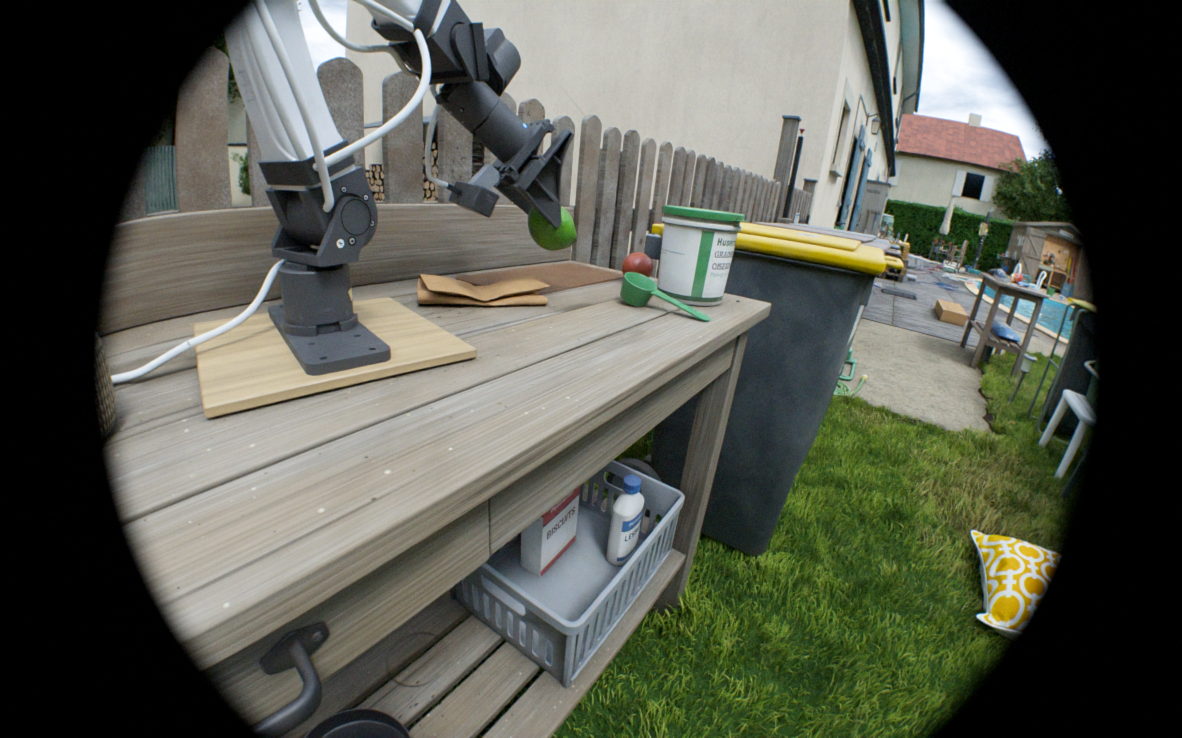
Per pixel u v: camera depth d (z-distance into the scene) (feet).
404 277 2.294
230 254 1.587
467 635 2.422
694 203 5.867
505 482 0.934
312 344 1.200
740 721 2.725
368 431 0.950
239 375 1.034
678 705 2.822
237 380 1.009
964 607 3.632
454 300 1.888
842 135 14.805
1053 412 7.154
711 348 1.875
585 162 3.781
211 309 1.584
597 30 15.169
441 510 0.796
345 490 0.764
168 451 0.776
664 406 1.870
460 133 2.695
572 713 2.674
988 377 9.666
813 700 2.865
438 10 1.279
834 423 6.969
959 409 8.086
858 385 8.643
